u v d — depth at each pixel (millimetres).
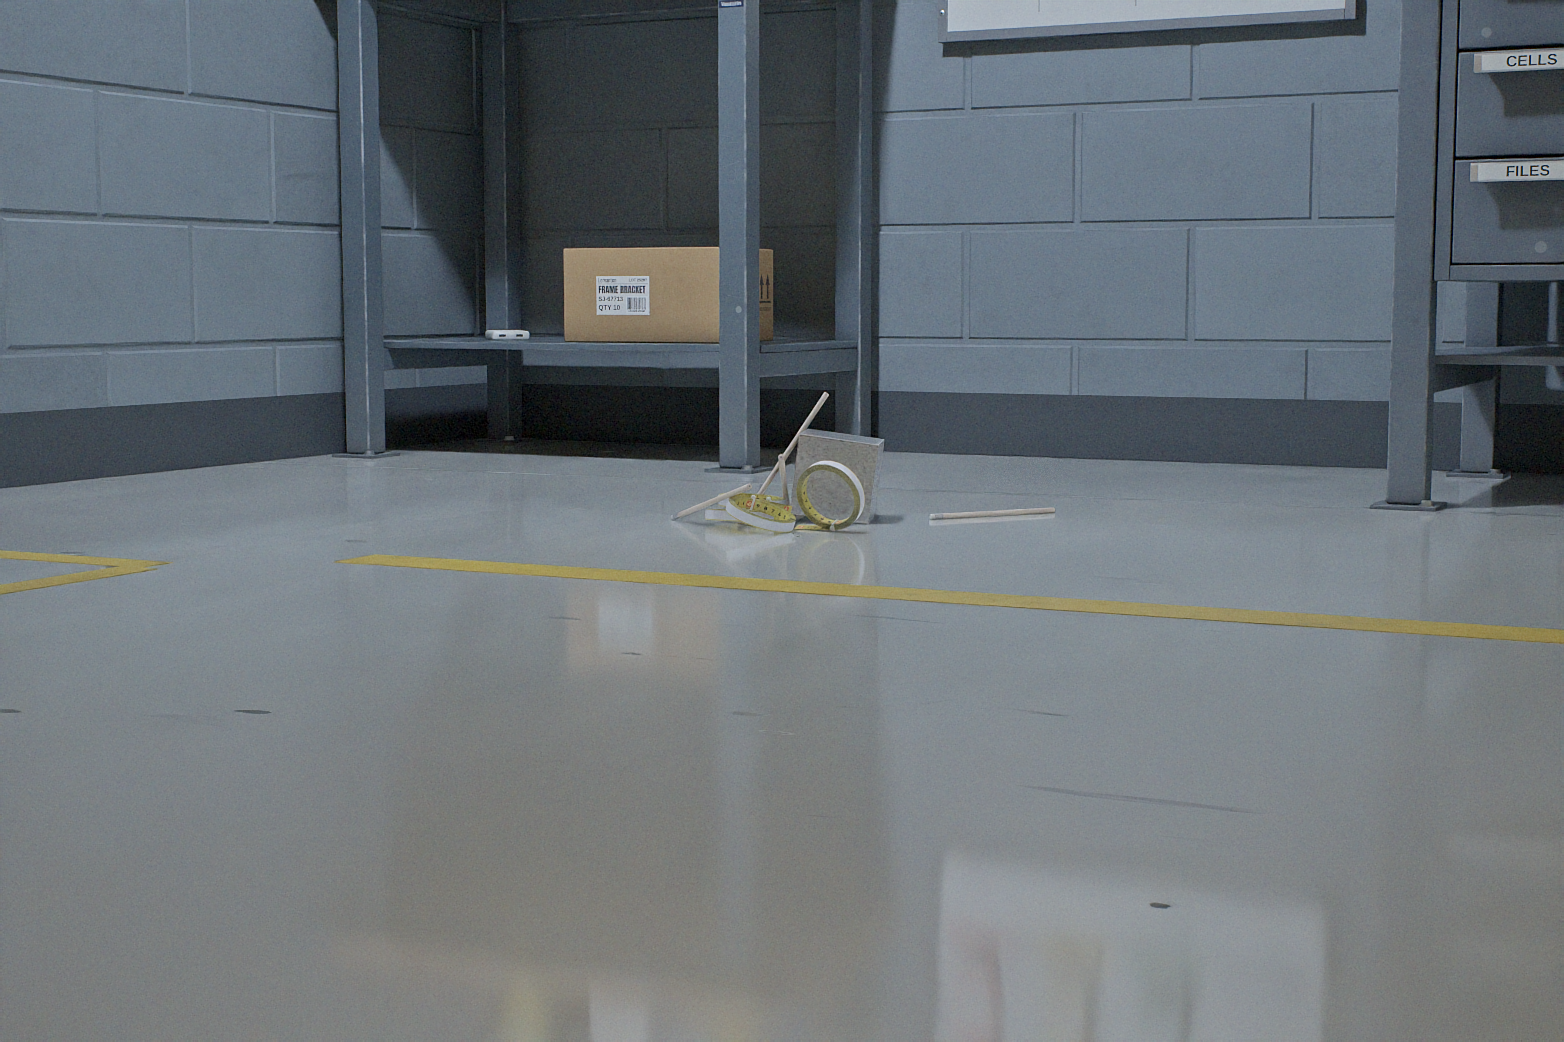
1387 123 3532
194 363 3592
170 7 3505
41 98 3269
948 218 3882
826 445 2713
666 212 4137
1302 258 3612
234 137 3654
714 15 4055
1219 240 3671
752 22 3454
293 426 3824
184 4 3539
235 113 3654
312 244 3848
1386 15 3518
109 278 3410
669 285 3694
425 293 4155
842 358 3824
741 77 3444
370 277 3813
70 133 3324
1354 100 3555
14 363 3244
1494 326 3387
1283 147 3609
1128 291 3748
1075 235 3781
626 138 4156
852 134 3846
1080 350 3796
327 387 3904
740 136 3454
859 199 3852
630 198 4164
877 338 3968
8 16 3205
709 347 3587
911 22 3879
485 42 4165
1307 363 3628
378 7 3993
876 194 3939
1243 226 3655
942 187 3882
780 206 4026
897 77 3900
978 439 3895
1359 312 3579
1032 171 3805
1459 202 2842
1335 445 3616
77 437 3364
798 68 3984
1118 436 3779
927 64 3873
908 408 3949
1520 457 3488
